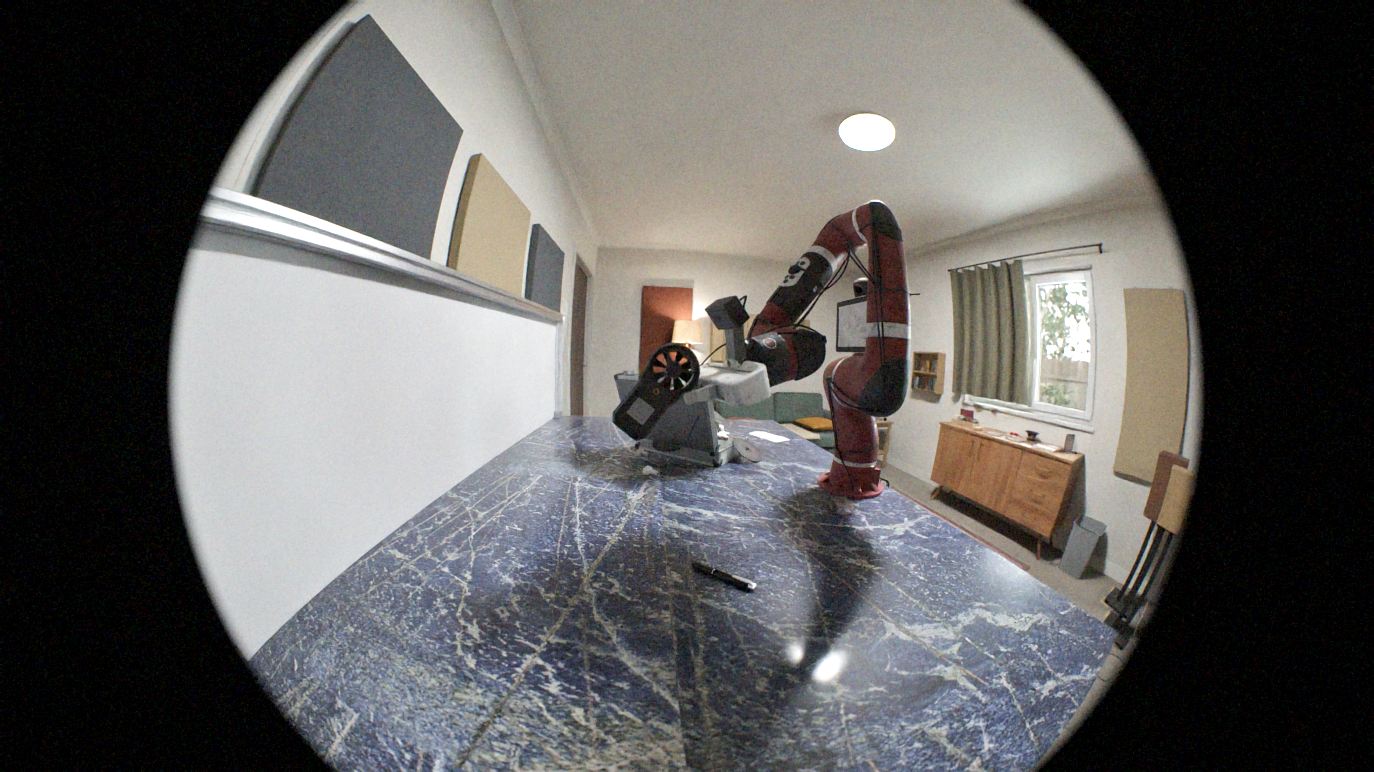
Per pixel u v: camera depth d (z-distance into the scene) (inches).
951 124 33.33
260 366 5.68
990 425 76.79
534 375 54.09
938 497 90.94
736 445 44.01
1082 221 28.35
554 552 20.19
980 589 12.57
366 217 14.45
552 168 62.85
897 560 18.59
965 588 13.29
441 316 25.21
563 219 80.86
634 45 30.77
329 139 6.66
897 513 26.00
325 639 4.92
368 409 15.78
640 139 61.68
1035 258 51.43
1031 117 16.77
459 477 29.04
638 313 149.45
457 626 10.99
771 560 20.68
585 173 76.81
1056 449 42.71
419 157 18.27
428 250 24.92
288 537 6.38
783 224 111.18
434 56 12.52
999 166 37.03
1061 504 36.95
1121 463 22.29
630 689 9.82
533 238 58.91
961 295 86.16
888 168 58.89
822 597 16.09
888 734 5.66
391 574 12.59
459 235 31.00
